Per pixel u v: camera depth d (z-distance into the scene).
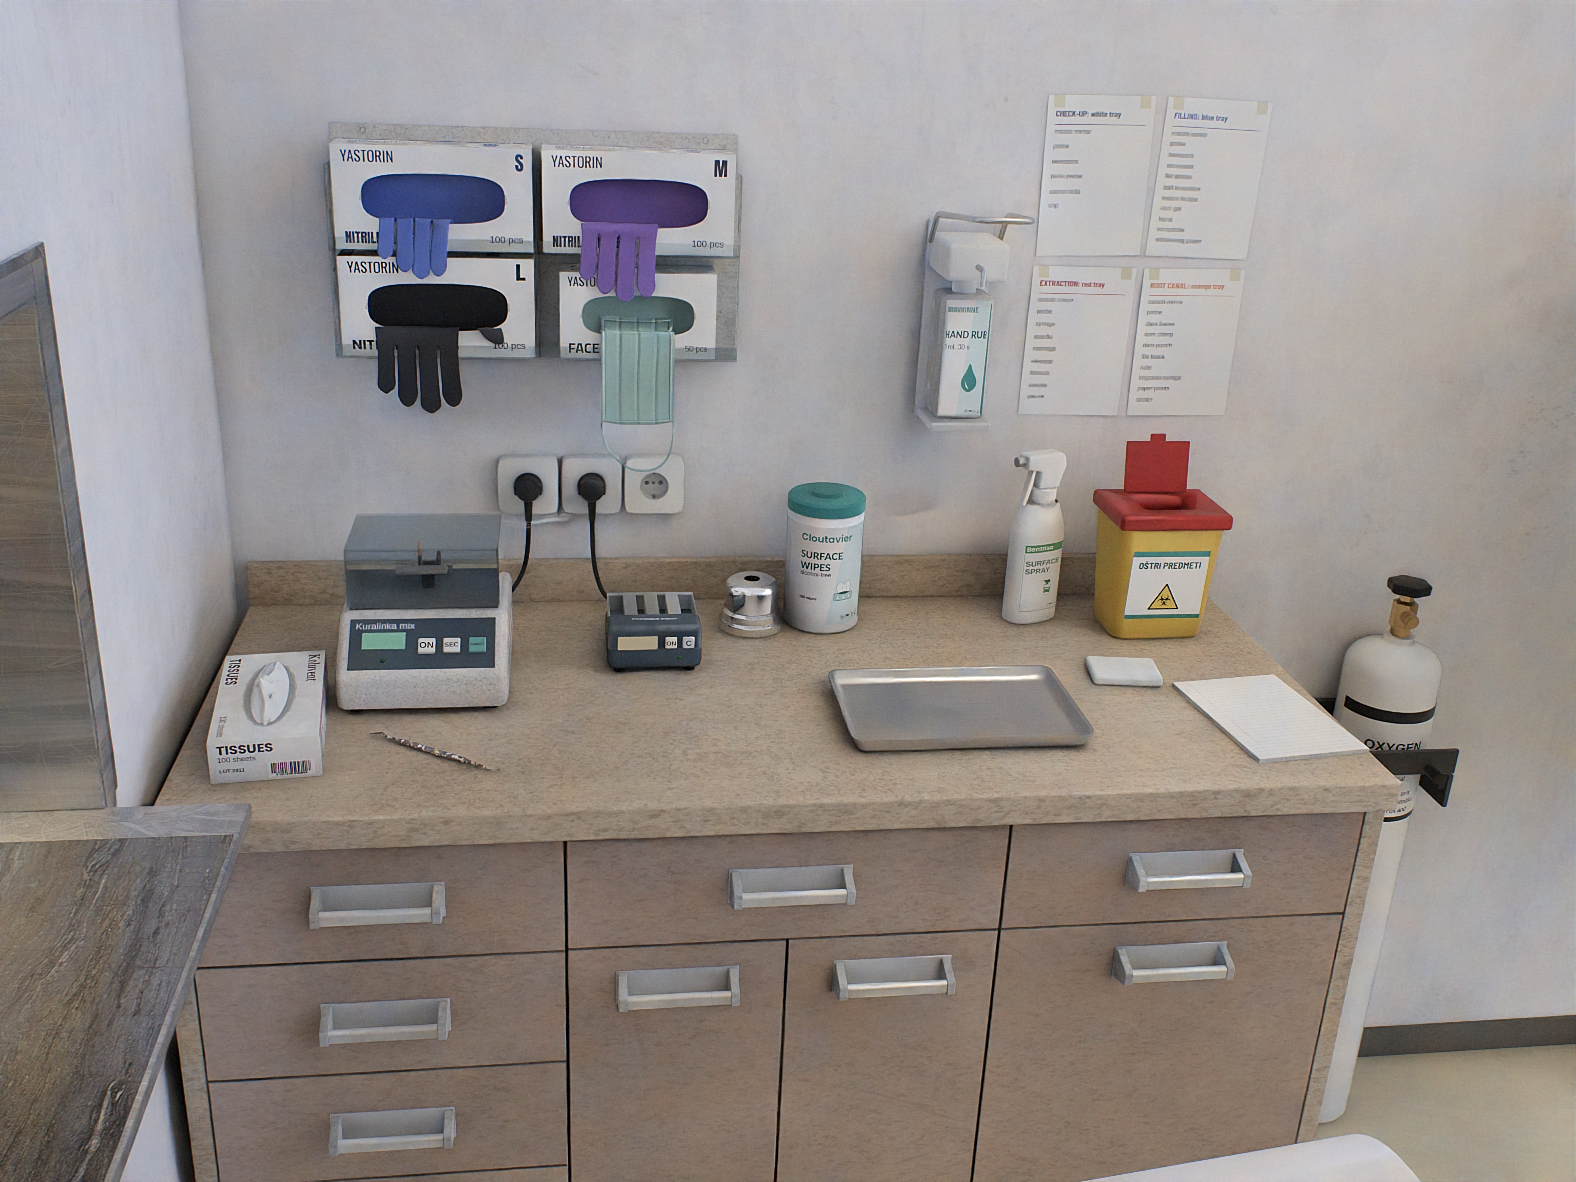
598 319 1.979
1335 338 2.173
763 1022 1.769
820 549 2.020
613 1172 1.820
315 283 1.948
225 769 1.622
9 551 1.363
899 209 2.017
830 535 2.013
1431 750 2.251
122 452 1.556
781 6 1.902
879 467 2.149
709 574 2.152
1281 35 2.003
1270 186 2.077
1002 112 1.989
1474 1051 2.711
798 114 1.954
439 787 1.640
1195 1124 1.922
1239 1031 1.875
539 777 1.670
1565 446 2.291
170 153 1.762
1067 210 2.048
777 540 2.169
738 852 1.678
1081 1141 1.906
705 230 1.921
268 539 2.064
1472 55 2.048
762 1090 1.805
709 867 1.680
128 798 1.563
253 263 1.928
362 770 1.667
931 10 1.929
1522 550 2.349
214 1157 1.732
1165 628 2.095
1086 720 1.814
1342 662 2.379
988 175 2.017
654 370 1.974
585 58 1.893
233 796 1.604
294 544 2.072
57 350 1.344
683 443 2.096
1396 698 2.226
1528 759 2.499
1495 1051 2.713
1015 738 1.767
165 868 1.377
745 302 2.035
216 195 1.892
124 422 1.565
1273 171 2.069
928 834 1.704
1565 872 2.599
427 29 1.855
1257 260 2.114
